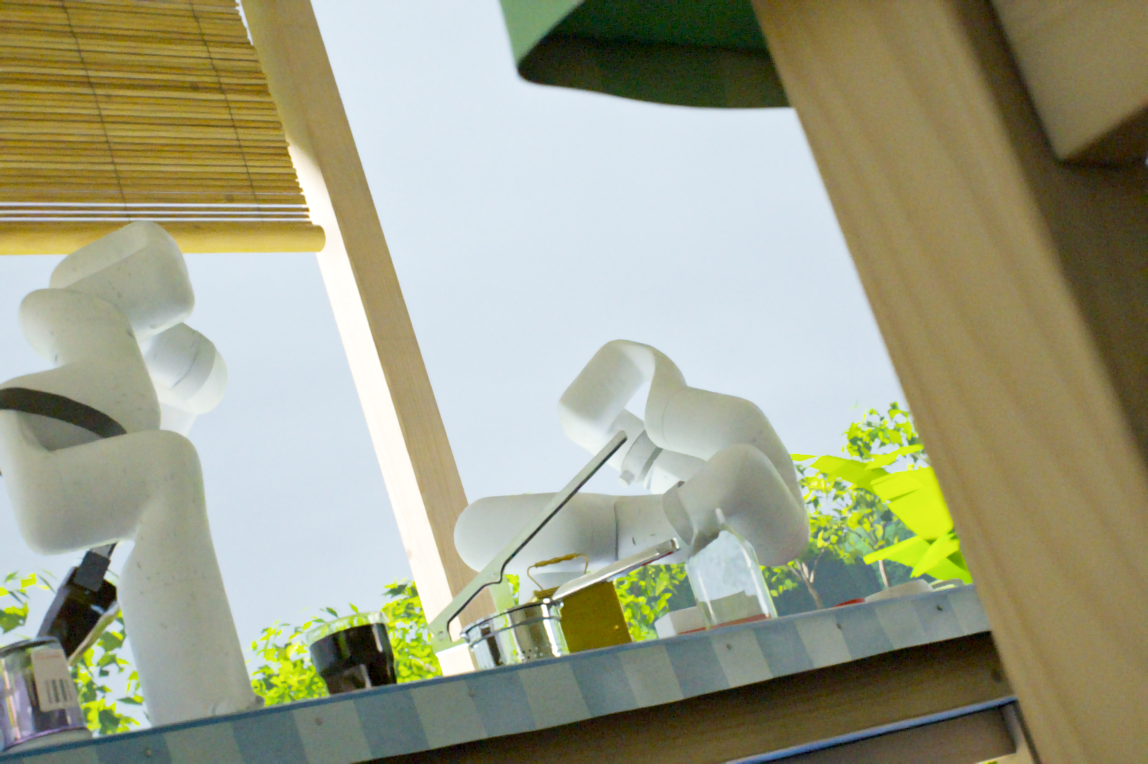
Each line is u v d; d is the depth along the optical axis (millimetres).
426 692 1860
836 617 2208
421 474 3477
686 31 716
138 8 3599
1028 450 611
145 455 1958
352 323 3585
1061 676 606
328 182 3626
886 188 646
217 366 2526
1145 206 643
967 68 622
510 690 1915
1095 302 605
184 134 3517
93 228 3303
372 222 3647
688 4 698
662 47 732
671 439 2668
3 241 3198
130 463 1951
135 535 1966
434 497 3473
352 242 3600
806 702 2229
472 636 2201
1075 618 602
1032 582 612
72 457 1948
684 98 734
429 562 3455
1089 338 596
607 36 702
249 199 3542
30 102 3359
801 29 669
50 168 3335
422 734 1835
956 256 627
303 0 3772
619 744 2056
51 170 3328
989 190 617
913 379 642
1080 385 597
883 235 648
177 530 1940
